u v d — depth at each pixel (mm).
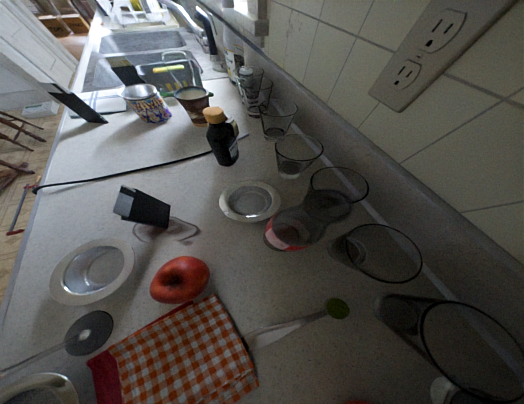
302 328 207
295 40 314
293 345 198
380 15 180
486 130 145
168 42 888
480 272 182
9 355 192
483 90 137
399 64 177
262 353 194
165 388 171
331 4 224
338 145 307
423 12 147
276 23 345
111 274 238
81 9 4162
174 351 188
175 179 332
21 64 1665
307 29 278
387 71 191
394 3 166
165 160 361
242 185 297
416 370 187
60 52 2401
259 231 275
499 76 128
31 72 1737
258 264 247
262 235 271
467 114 151
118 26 879
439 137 176
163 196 311
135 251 256
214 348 190
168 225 279
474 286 193
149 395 169
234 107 474
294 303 221
